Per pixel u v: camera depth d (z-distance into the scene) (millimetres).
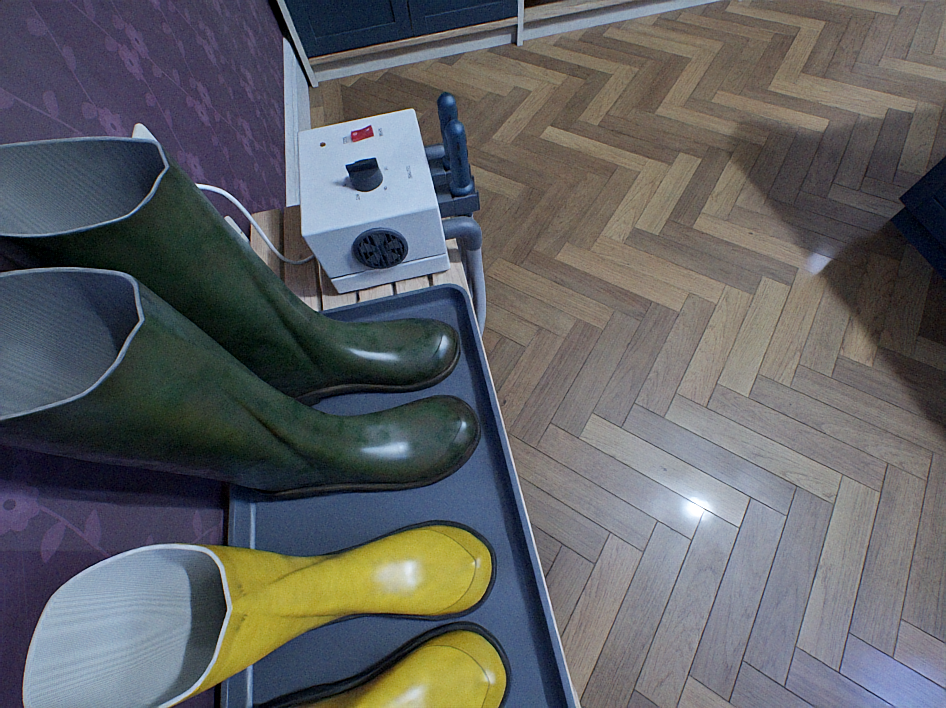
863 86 1307
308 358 493
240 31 989
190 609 341
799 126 1248
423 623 455
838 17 1477
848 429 849
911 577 731
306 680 440
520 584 466
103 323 284
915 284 986
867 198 1109
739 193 1151
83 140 293
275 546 501
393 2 1337
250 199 826
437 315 631
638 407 900
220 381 279
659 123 1295
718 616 725
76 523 340
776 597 731
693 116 1299
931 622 701
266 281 384
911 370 895
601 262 1076
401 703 369
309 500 522
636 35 1513
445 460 493
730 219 1110
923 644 689
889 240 1046
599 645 718
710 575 753
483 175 1247
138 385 225
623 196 1172
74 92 442
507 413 914
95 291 257
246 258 355
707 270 1043
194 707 414
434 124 1368
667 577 756
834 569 744
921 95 1271
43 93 404
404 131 610
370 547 422
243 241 357
